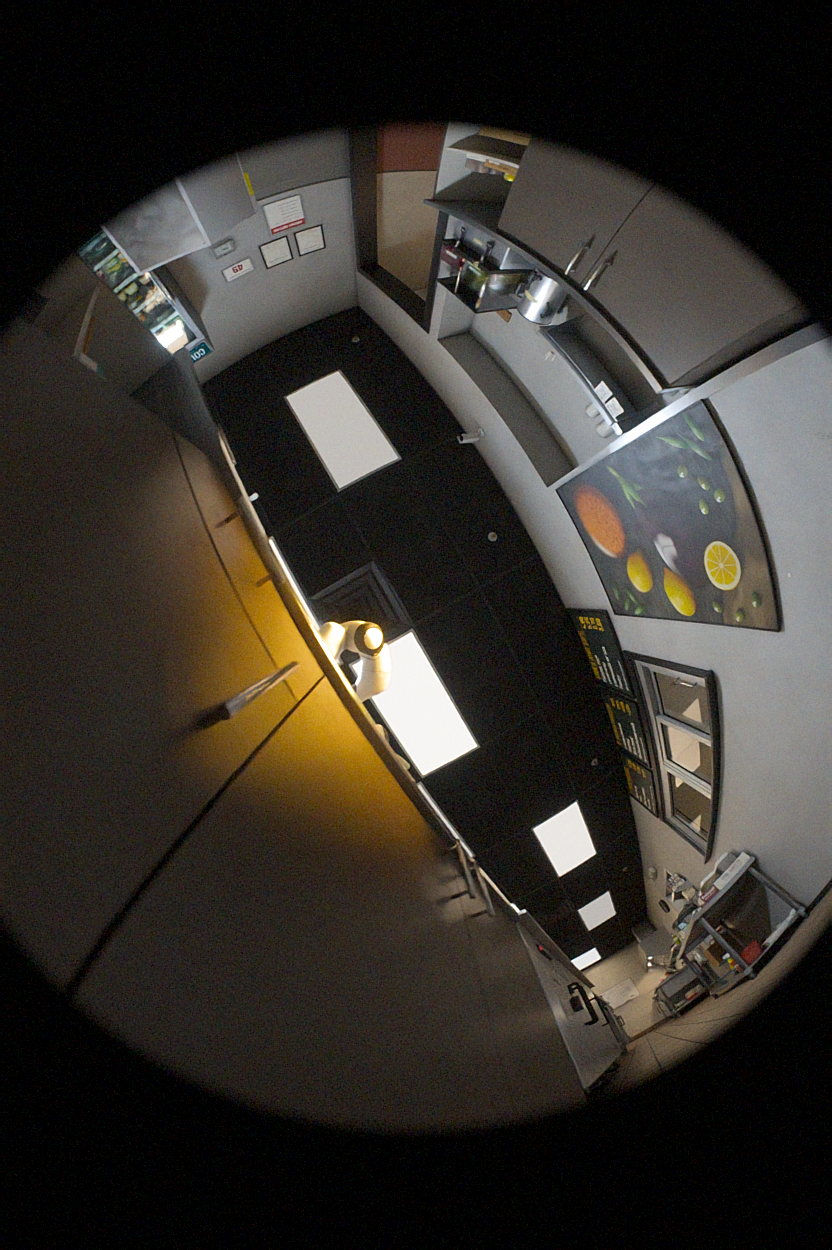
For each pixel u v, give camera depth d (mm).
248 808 197
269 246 931
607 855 2911
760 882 653
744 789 983
